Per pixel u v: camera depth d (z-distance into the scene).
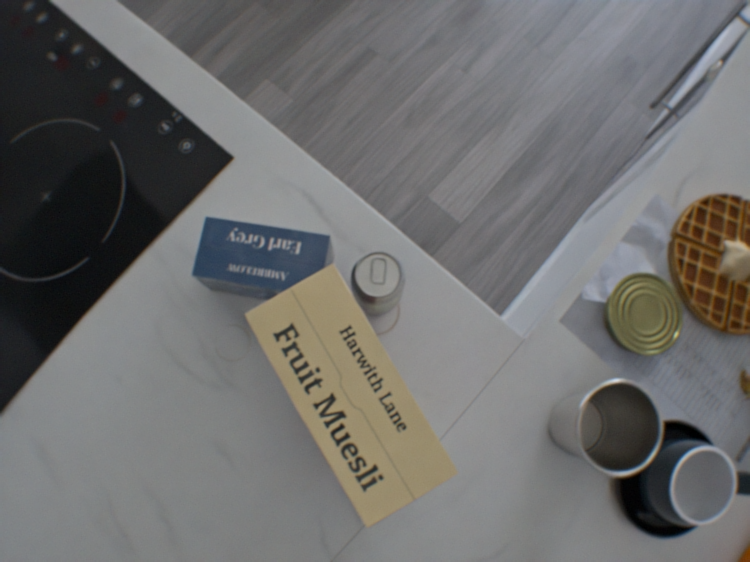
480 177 1.612
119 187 0.634
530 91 1.672
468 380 0.595
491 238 1.575
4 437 0.578
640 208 0.636
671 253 0.613
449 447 0.581
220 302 0.611
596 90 1.677
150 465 0.575
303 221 0.630
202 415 0.587
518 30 1.719
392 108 1.656
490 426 0.586
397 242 0.626
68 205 0.629
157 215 0.627
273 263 0.543
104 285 0.610
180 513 0.565
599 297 0.614
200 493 0.570
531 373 0.597
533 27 1.723
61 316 0.603
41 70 0.669
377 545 0.561
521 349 0.602
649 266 0.621
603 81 1.684
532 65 1.692
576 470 0.576
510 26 1.722
